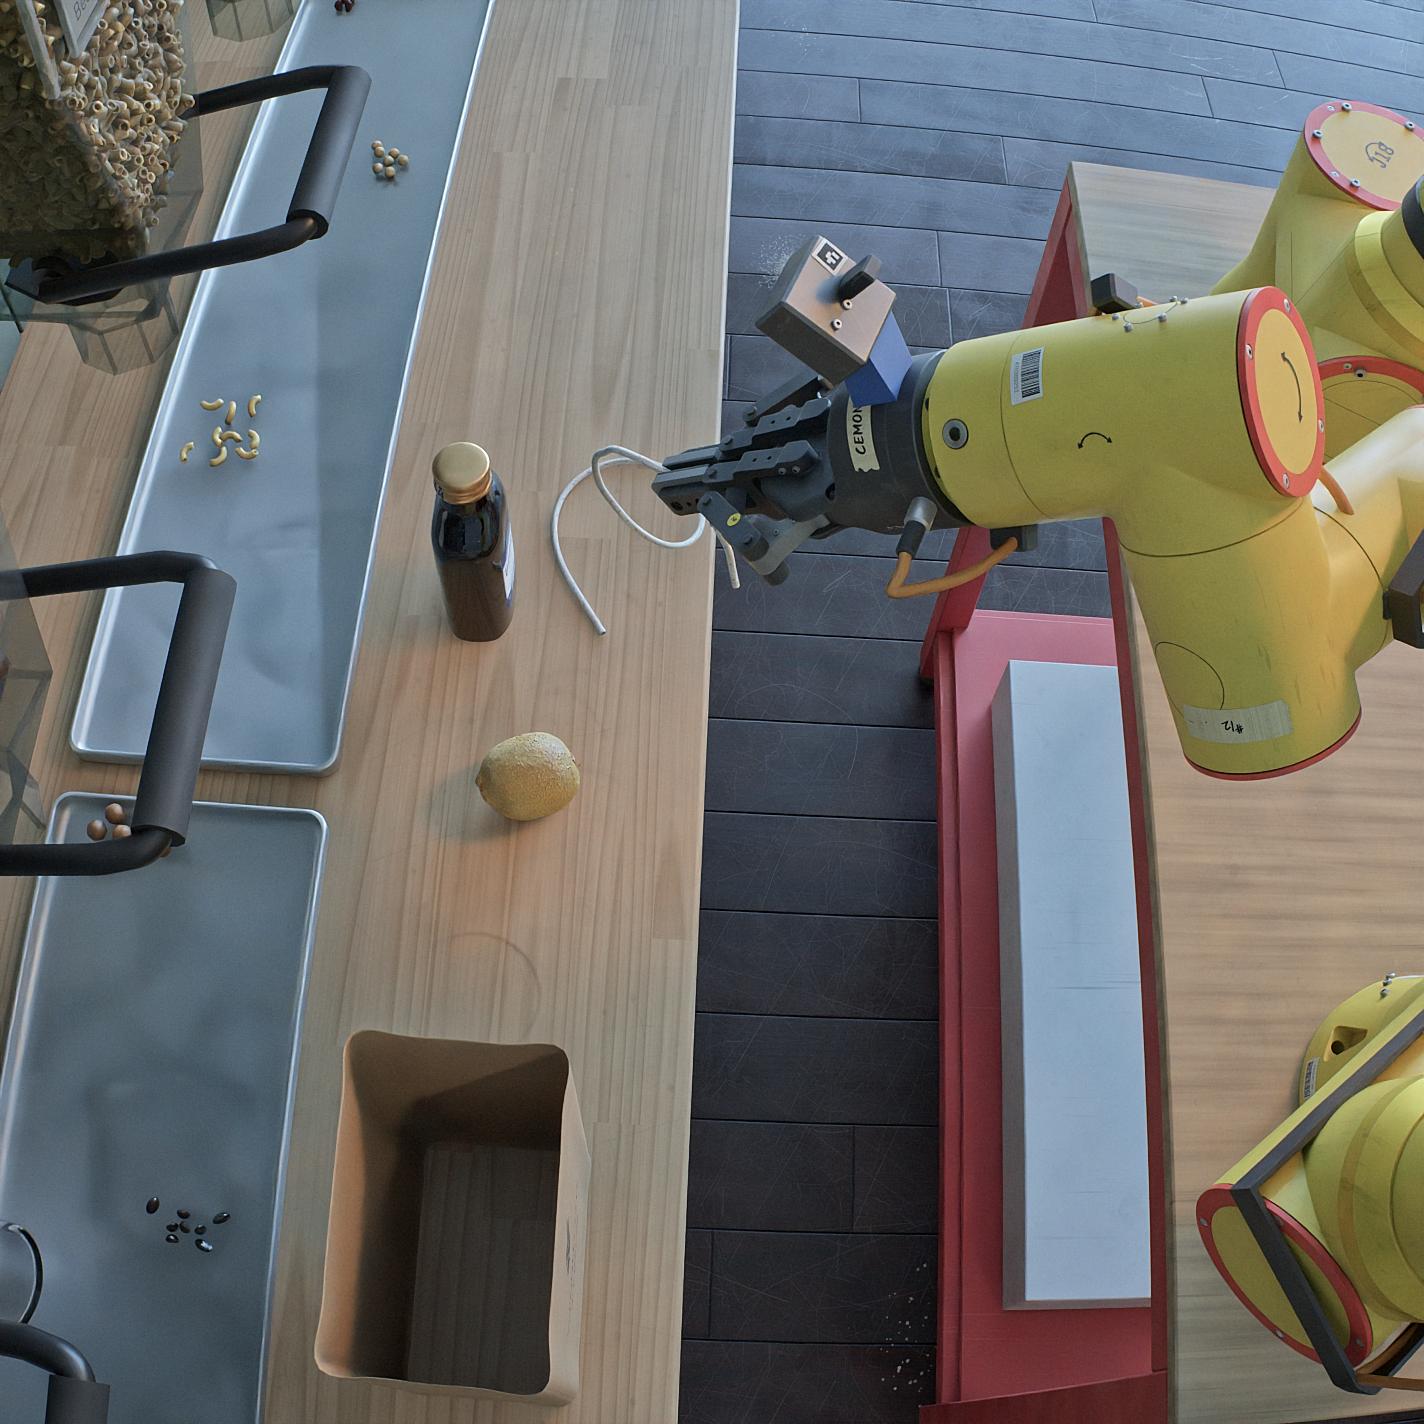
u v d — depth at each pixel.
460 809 0.858
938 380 0.591
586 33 1.192
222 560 0.927
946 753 1.739
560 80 1.161
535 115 1.138
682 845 0.853
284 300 1.033
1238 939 0.878
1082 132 2.474
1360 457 0.605
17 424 0.978
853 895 1.798
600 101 1.149
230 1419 0.684
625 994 0.810
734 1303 1.563
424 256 1.056
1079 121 2.488
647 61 1.176
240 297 1.033
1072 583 2.022
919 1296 1.572
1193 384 0.511
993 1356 1.404
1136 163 2.443
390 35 1.182
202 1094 0.767
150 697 0.879
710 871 1.806
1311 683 0.562
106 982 0.793
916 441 0.599
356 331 1.020
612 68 1.170
